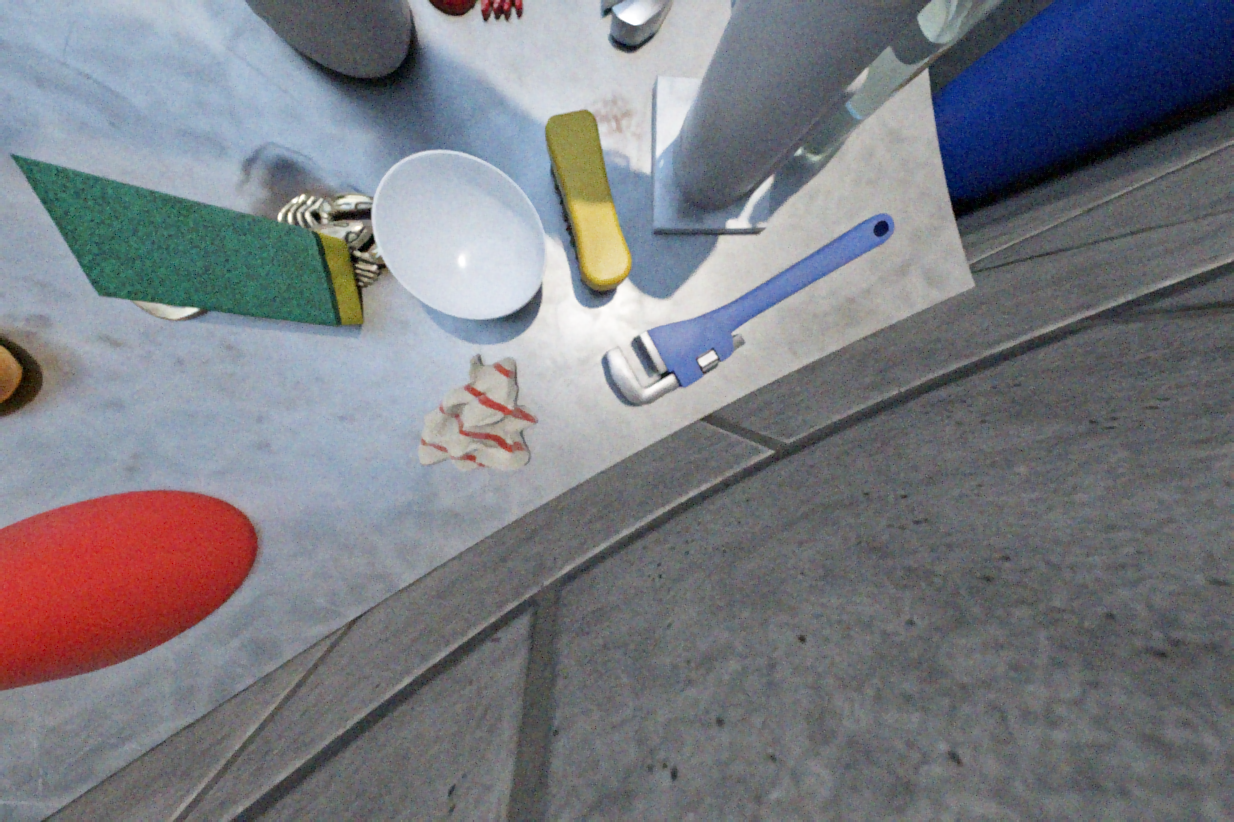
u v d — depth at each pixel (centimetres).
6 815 27.1
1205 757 8.2
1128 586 10.4
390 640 23.0
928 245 34.9
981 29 97.3
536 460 30.2
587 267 24.8
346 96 26.3
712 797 9.3
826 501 15.6
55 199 21.1
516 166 28.1
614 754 10.9
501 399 26.2
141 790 24.0
